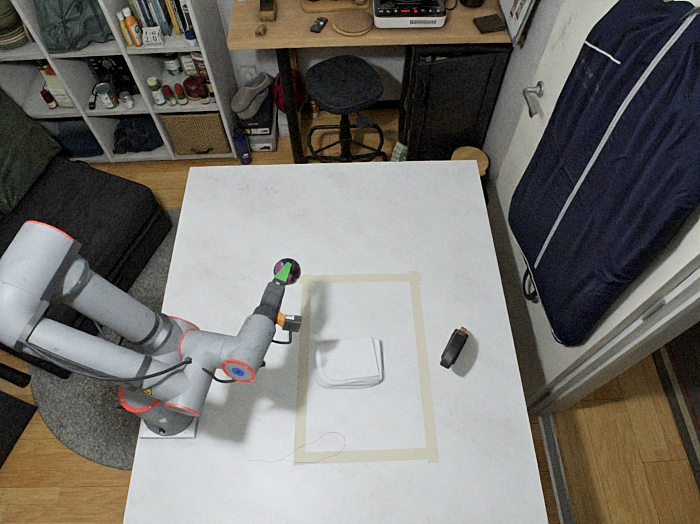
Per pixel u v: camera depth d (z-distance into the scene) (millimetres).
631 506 1859
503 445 1317
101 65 2317
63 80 2263
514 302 1955
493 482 1269
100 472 1943
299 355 1456
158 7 2076
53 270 953
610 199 1073
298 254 1639
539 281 1537
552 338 1632
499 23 1948
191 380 1038
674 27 853
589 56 1090
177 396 1020
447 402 1379
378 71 2783
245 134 2636
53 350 918
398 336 1484
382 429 1343
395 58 2711
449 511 1235
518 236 1638
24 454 1978
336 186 1789
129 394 1168
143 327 1163
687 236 960
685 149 837
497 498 1249
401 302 1544
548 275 1456
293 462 1300
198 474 1286
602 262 1128
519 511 1232
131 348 2210
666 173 884
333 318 1517
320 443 1325
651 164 918
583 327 1310
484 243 1655
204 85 2463
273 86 2714
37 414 2064
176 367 1019
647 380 2117
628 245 1024
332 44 1951
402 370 1429
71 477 1932
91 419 2044
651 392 2090
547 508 1862
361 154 2654
